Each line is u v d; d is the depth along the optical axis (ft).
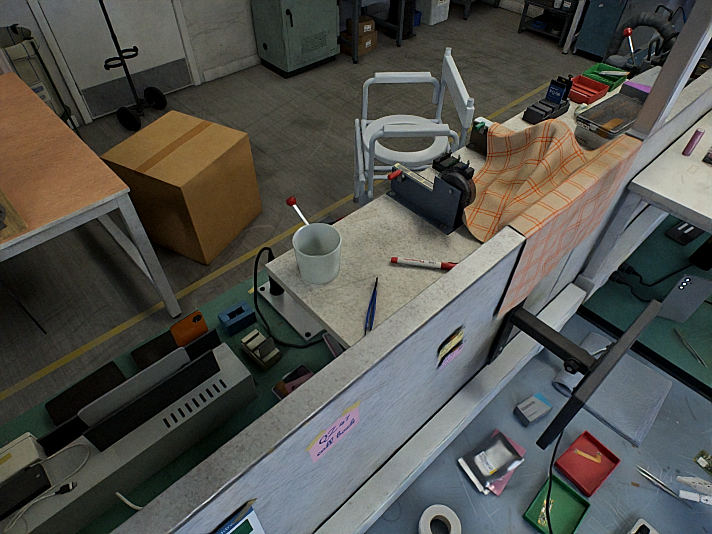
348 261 2.690
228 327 3.747
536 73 13.034
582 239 3.258
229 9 11.911
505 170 3.198
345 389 1.763
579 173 2.677
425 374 2.484
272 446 1.597
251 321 3.896
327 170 9.830
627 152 2.823
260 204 8.779
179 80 12.045
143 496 2.997
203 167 7.012
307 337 3.803
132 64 11.055
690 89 3.408
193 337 3.315
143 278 7.724
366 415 2.167
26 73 8.631
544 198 2.520
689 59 2.580
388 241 2.806
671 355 3.896
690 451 3.346
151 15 10.743
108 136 10.681
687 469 3.260
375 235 2.841
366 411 2.132
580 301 3.962
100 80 10.771
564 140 2.930
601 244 3.826
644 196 3.328
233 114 11.392
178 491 1.495
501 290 2.595
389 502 2.953
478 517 3.043
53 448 2.945
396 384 2.219
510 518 3.040
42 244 8.258
